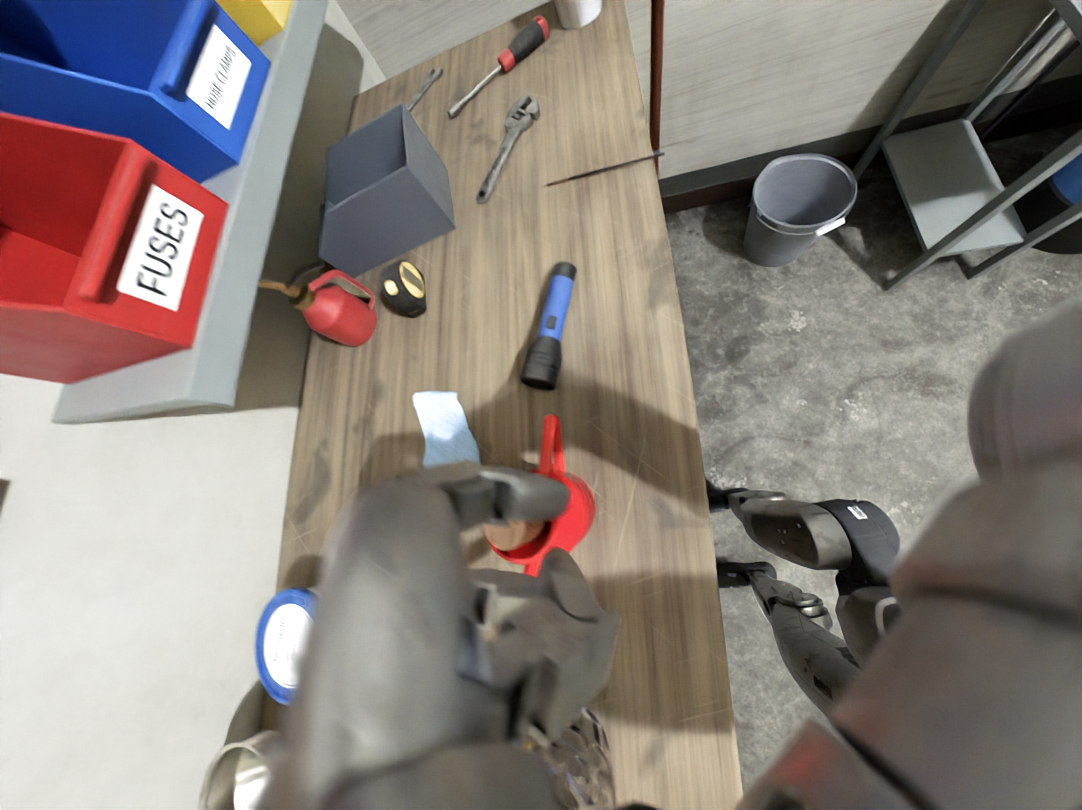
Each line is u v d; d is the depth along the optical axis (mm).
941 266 1003
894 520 908
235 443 449
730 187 1221
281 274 537
